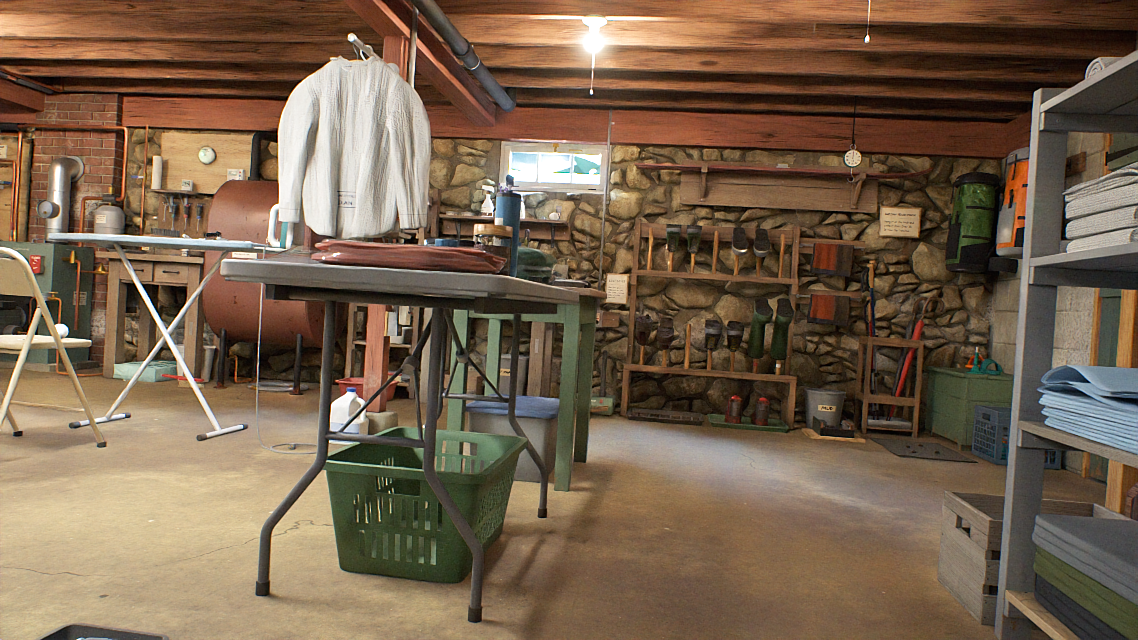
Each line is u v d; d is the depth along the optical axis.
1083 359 4.022
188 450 3.242
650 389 5.512
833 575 2.164
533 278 2.204
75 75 5.475
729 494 3.080
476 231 2.003
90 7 4.123
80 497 2.445
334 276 1.567
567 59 4.602
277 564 1.971
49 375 5.332
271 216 3.586
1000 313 5.095
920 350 5.003
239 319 5.181
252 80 5.328
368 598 1.790
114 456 3.041
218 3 4.025
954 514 2.080
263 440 3.561
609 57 4.569
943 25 3.589
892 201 5.284
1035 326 1.750
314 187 3.426
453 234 5.657
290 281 1.585
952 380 4.764
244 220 5.121
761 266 5.464
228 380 5.719
